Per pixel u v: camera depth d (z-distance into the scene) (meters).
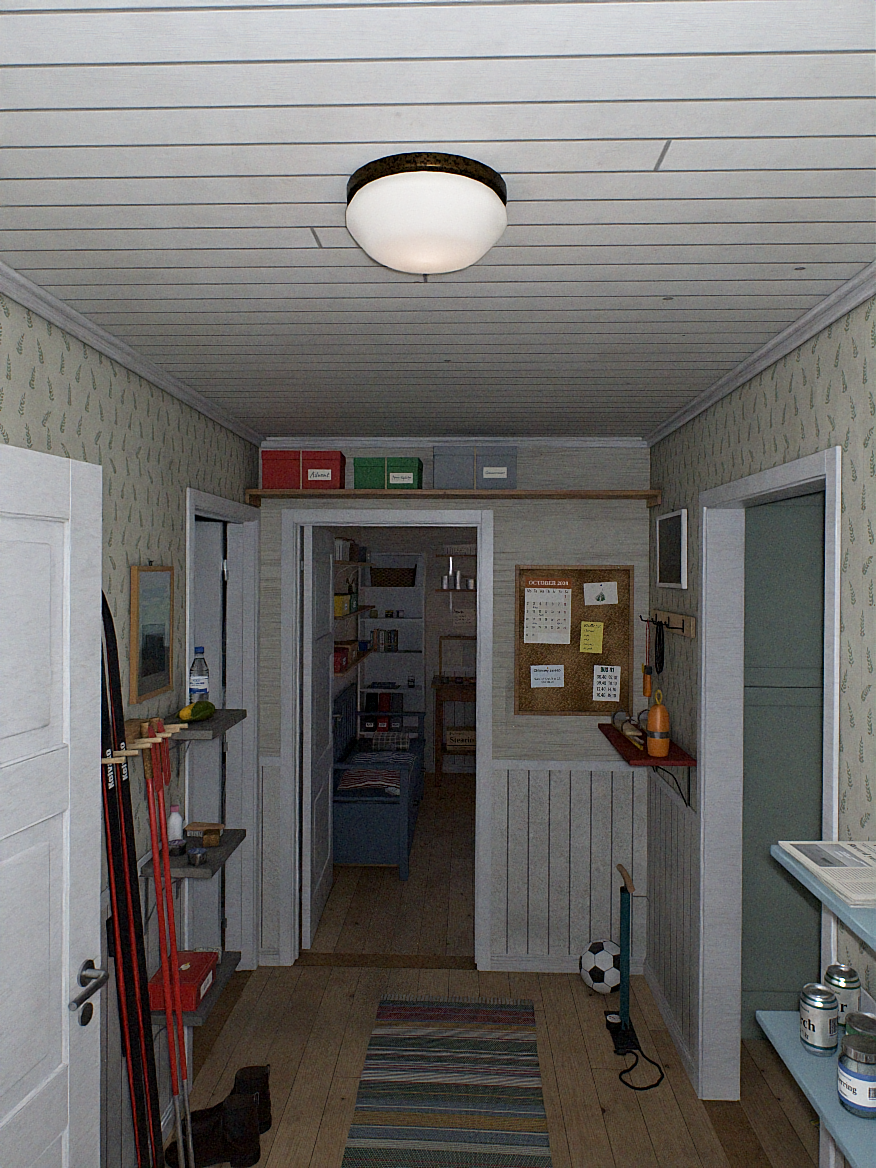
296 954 3.866
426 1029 3.275
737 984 2.845
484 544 3.756
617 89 1.045
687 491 3.096
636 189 1.317
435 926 4.240
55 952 1.620
